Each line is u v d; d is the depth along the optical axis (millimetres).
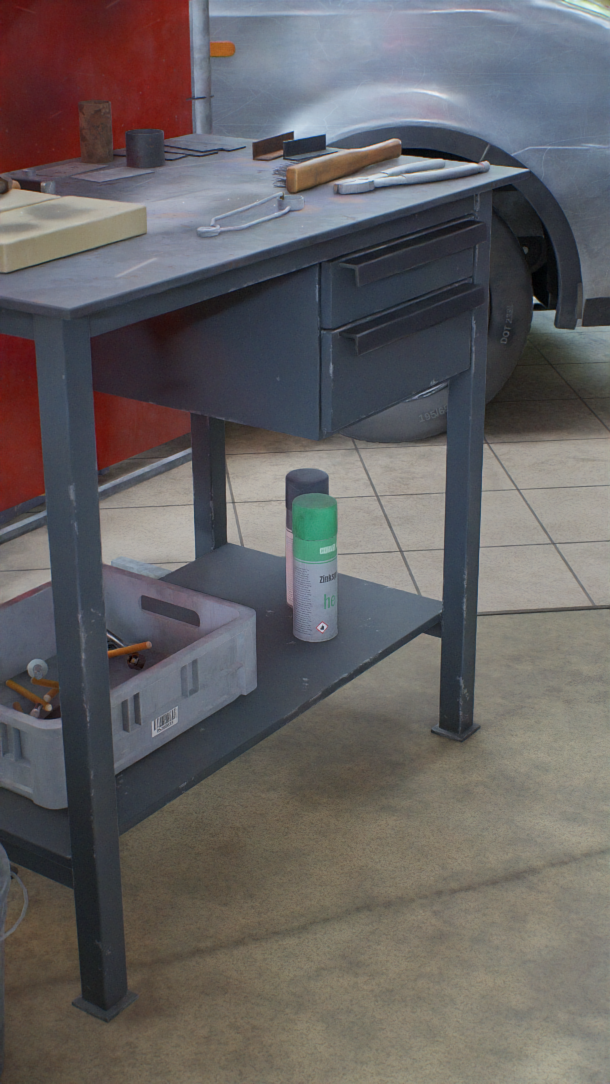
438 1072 1819
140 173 2198
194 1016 1912
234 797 2360
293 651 2341
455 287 2202
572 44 3445
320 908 2108
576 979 1969
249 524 3322
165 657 2215
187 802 2348
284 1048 1859
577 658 2760
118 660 2283
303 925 2075
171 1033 1884
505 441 3780
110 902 1868
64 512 1680
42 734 1897
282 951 2025
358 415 2077
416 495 3465
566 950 2022
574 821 2294
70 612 1723
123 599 2312
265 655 2330
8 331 1652
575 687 2664
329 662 2309
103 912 1862
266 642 2369
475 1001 1933
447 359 2230
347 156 2161
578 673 2709
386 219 1953
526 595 2994
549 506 3402
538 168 3499
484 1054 1846
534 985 1959
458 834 2266
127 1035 1881
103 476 3586
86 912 1870
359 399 2070
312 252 1921
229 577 2583
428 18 3371
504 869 2186
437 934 2055
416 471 3600
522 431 3845
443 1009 1920
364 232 2001
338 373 2018
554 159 3510
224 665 2160
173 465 2766
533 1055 1843
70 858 1861
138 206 1831
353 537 3255
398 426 3733
